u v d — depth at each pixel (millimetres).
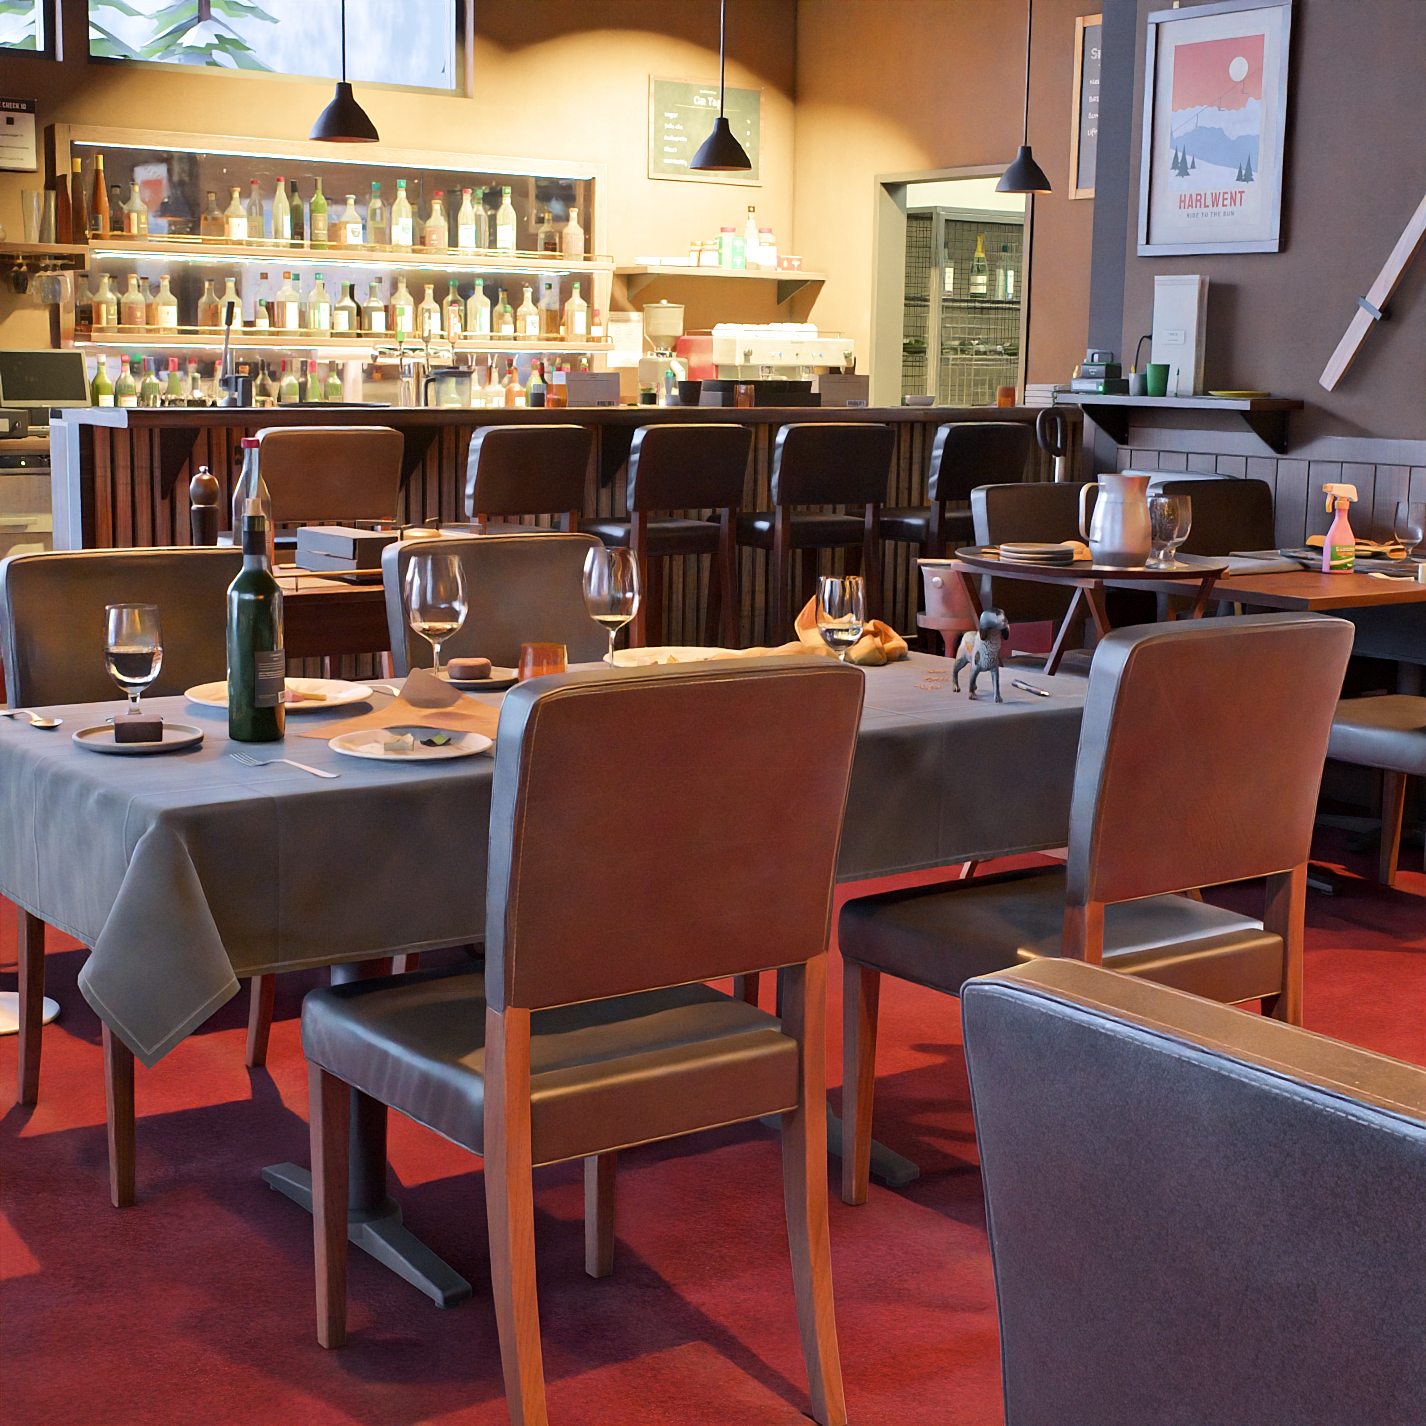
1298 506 6629
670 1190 3439
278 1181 3378
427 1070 2565
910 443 8553
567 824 2383
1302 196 6527
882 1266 3167
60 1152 3555
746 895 2558
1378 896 5409
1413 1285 1059
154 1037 2536
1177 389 6735
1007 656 6574
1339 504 5584
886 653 3858
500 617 4053
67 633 3624
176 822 2541
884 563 8542
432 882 2753
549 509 6364
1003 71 9714
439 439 7353
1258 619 2988
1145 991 1223
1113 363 6974
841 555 8405
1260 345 6695
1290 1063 1106
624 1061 2566
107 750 2838
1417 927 5118
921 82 10140
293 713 3194
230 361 7342
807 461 6857
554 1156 2476
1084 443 7306
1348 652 3098
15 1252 3163
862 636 3862
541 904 2398
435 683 3262
